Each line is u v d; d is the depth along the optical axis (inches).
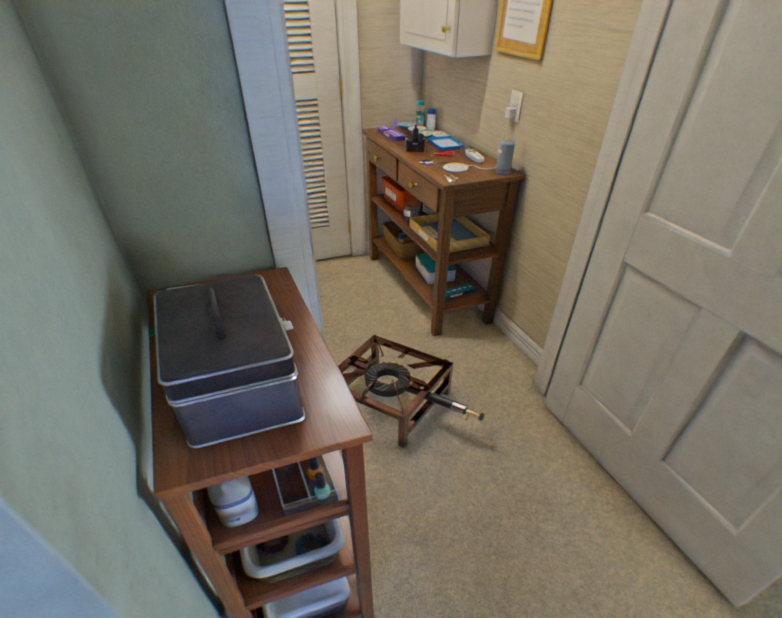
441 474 66.70
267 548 42.99
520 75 70.17
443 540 58.99
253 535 31.69
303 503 36.03
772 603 52.68
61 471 17.08
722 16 38.40
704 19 39.38
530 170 73.65
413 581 55.08
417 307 99.80
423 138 84.82
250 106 35.39
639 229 50.79
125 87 32.63
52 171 26.25
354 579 52.04
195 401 24.76
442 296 85.80
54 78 31.09
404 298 102.59
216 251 42.25
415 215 97.19
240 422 26.91
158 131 34.93
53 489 16.11
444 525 60.58
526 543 58.54
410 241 102.53
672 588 54.09
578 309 63.02
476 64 79.33
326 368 32.49
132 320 36.03
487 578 55.24
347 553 43.64
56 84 31.31
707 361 47.36
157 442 27.54
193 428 26.00
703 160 42.67
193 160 36.94
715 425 48.57
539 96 67.66
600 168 55.69
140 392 32.18
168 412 29.41
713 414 48.46
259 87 34.80
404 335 92.20
